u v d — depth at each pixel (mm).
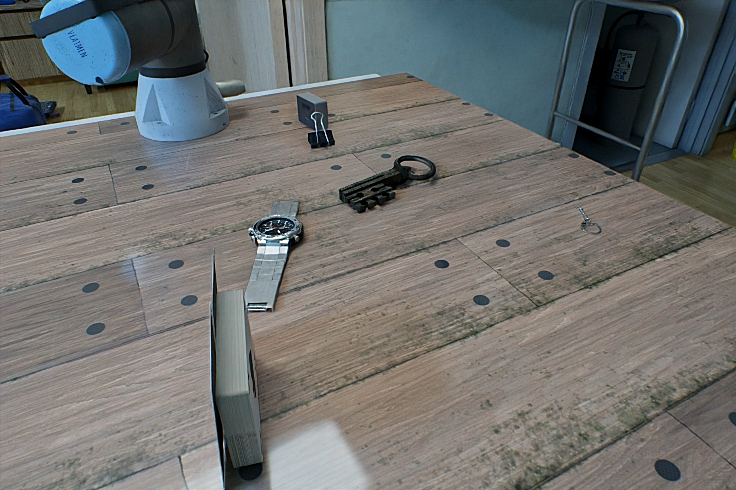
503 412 327
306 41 1461
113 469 295
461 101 829
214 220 524
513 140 694
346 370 356
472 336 384
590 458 300
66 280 442
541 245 484
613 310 407
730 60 2483
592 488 284
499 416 324
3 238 498
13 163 640
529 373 353
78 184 592
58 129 735
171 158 650
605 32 2975
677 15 1389
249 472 293
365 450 305
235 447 283
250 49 1773
